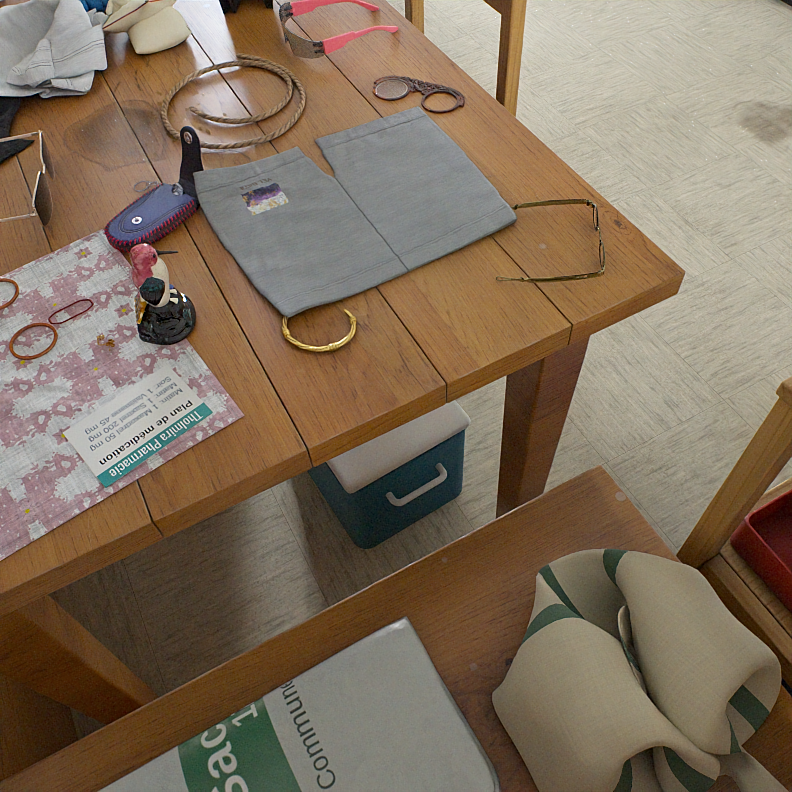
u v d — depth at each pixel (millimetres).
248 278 719
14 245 767
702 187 1893
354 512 1230
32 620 689
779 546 879
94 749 749
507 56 1257
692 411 1497
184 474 596
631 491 1399
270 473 604
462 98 879
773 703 693
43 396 648
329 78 921
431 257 722
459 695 763
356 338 672
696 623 660
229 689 777
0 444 621
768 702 691
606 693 631
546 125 2076
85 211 794
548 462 1031
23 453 614
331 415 624
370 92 899
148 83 934
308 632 808
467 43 2344
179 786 700
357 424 617
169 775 709
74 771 738
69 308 709
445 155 814
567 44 2314
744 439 1454
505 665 778
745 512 784
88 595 1328
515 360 666
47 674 773
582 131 2052
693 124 2047
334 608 823
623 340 1613
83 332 690
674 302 1670
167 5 972
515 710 697
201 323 691
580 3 2456
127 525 572
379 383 641
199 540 1381
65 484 595
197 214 782
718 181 1904
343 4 1027
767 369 1550
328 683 751
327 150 829
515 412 936
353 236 745
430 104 879
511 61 1265
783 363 1557
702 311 1651
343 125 863
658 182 1912
